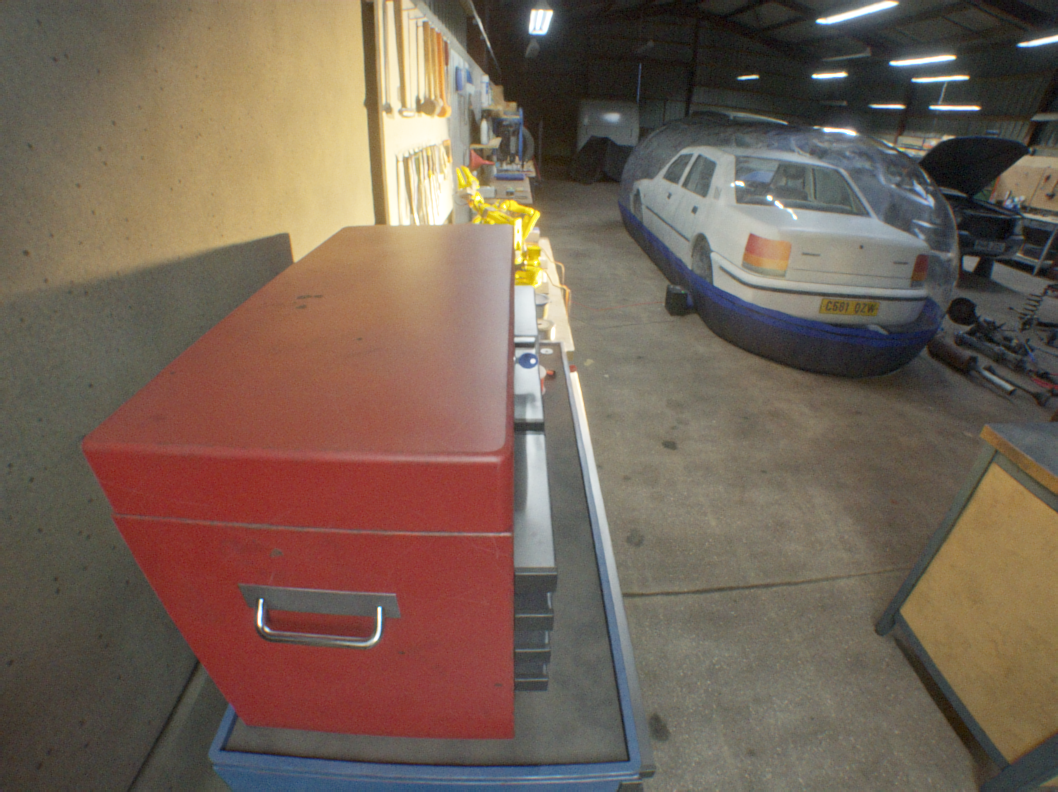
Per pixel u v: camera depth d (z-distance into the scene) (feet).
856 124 53.515
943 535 4.377
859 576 6.011
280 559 1.129
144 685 1.364
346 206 3.475
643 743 1.813
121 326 1.347
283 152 2.406
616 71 57.538
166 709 1.451
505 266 2.121
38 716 1.027
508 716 1.536
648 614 5.644
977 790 3.781
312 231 2.880
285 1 2.220
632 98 59.239
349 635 1.285
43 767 1.037
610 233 22.542
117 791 1.234
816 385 10.624
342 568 1.145
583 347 11.925
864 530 6.750
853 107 53.700
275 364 1.311
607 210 27.646
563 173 42.928
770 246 10.994
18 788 0.987
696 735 4.350
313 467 0.993
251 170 2.098
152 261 1.478
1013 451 3.639
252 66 1.994
